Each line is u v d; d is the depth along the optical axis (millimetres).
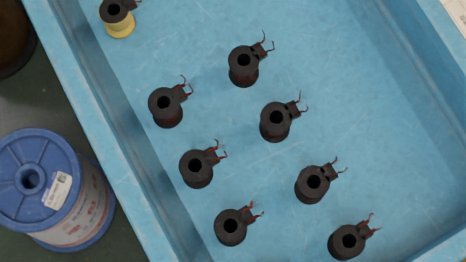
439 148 480
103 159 425
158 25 504
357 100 489
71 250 1186
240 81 490
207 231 467
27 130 1014
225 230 467
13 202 991
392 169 477
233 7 507
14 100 1266
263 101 489
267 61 497
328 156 479
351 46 499
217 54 498
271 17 505
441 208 470
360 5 507
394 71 495
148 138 483
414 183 474
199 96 490
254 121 486
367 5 507
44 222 980
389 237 465
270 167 478
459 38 444
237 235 438
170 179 476
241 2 508
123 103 489
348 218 469
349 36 501
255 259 462
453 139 482
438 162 478
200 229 467
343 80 493
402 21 489
